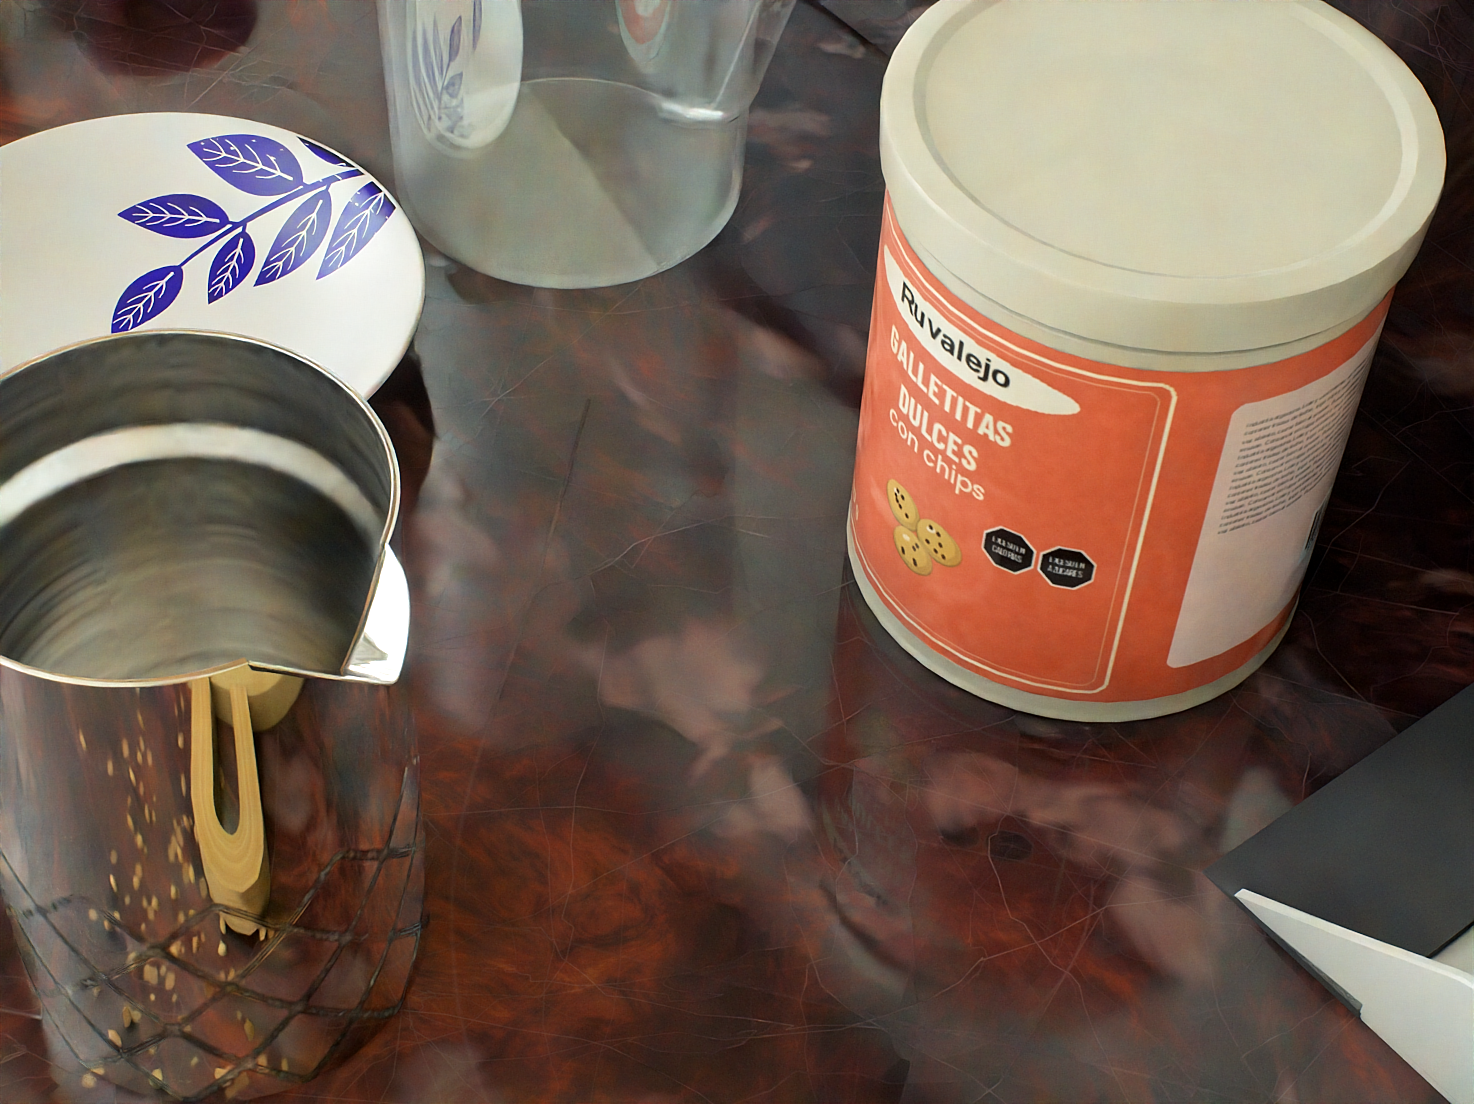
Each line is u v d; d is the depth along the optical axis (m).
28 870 0.500
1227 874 0.604
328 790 0.489
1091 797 0.619
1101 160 0.558
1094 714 0.632
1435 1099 0.566
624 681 0.637
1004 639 0.619
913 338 0.582
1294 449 0.578
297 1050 0.543
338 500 0.517
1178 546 0.587
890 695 0.637
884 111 0.566
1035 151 0.559
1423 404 0.687
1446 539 0.682
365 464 0.505
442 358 0.712
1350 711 0.641
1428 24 0.626
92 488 0.523
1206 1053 0.572
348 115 0.783
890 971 0.582
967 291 0.555
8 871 0.510
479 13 0.821
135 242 0.723
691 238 0.752
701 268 0.743
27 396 0.501
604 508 0.676
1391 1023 0.570
